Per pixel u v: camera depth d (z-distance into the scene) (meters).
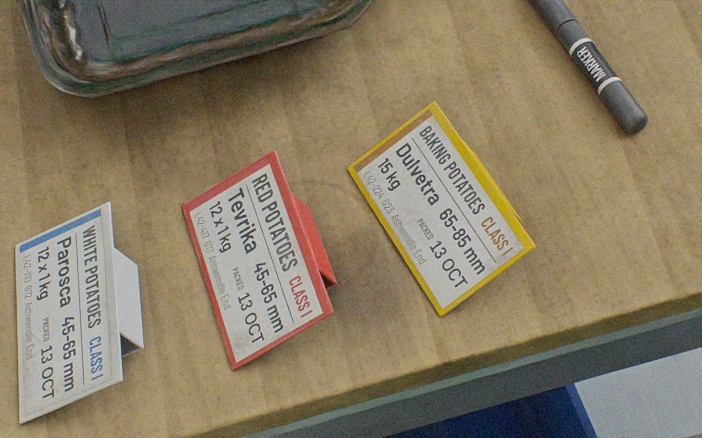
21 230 1.024
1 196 1.040
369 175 1.026
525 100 1.062
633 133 1.041
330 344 0.962
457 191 0.993
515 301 0.973
